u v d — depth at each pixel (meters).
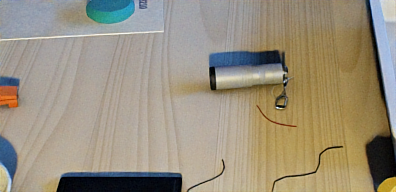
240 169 0.851
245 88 0.960
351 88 0.953
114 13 1.072
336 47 1.020
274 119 0.913
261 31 1.054
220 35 1.050
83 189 0.823
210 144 0.883
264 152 0.870
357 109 0.922
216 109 0.931
